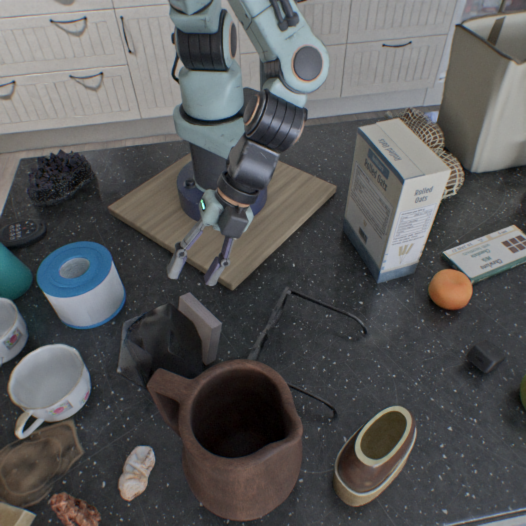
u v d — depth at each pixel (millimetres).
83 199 884
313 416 574
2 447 556
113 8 2127
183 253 498
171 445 553
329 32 2375
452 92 895
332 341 649
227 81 651
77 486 524
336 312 684
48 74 2284
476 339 646
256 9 375
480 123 828
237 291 717
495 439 549
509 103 783
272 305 696
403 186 573
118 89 2402
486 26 868
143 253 779
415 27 2433
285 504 506
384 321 671
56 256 665
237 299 706
